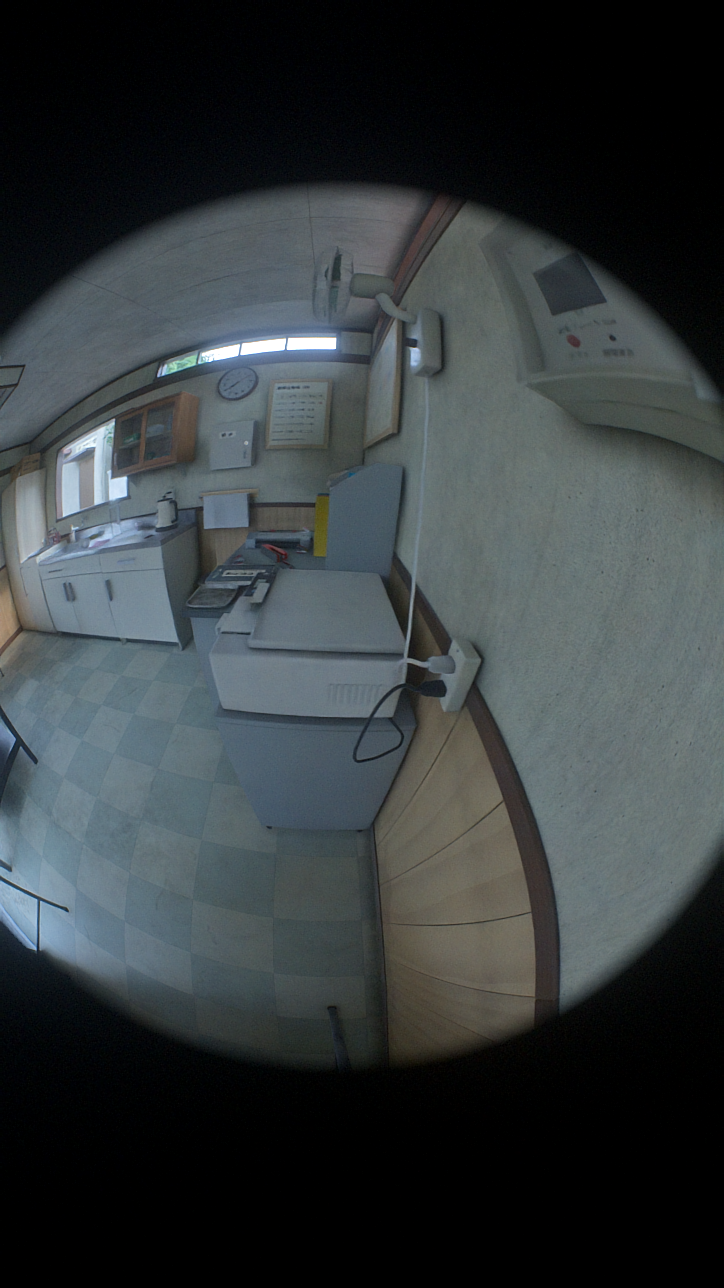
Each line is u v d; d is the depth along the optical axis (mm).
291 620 550
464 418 346
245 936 429
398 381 647
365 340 1171
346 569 862
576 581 181
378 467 704
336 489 736
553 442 171
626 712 111
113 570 1452
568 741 172
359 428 1586
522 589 268
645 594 100
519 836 185
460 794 348
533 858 147
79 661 1521
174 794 932
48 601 1503
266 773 650
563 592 200
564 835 129
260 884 664
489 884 194
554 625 214
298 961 356
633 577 111
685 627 58
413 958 230
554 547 208
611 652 137
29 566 1298
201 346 1056
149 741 1141
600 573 149
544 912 79
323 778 662
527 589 259
